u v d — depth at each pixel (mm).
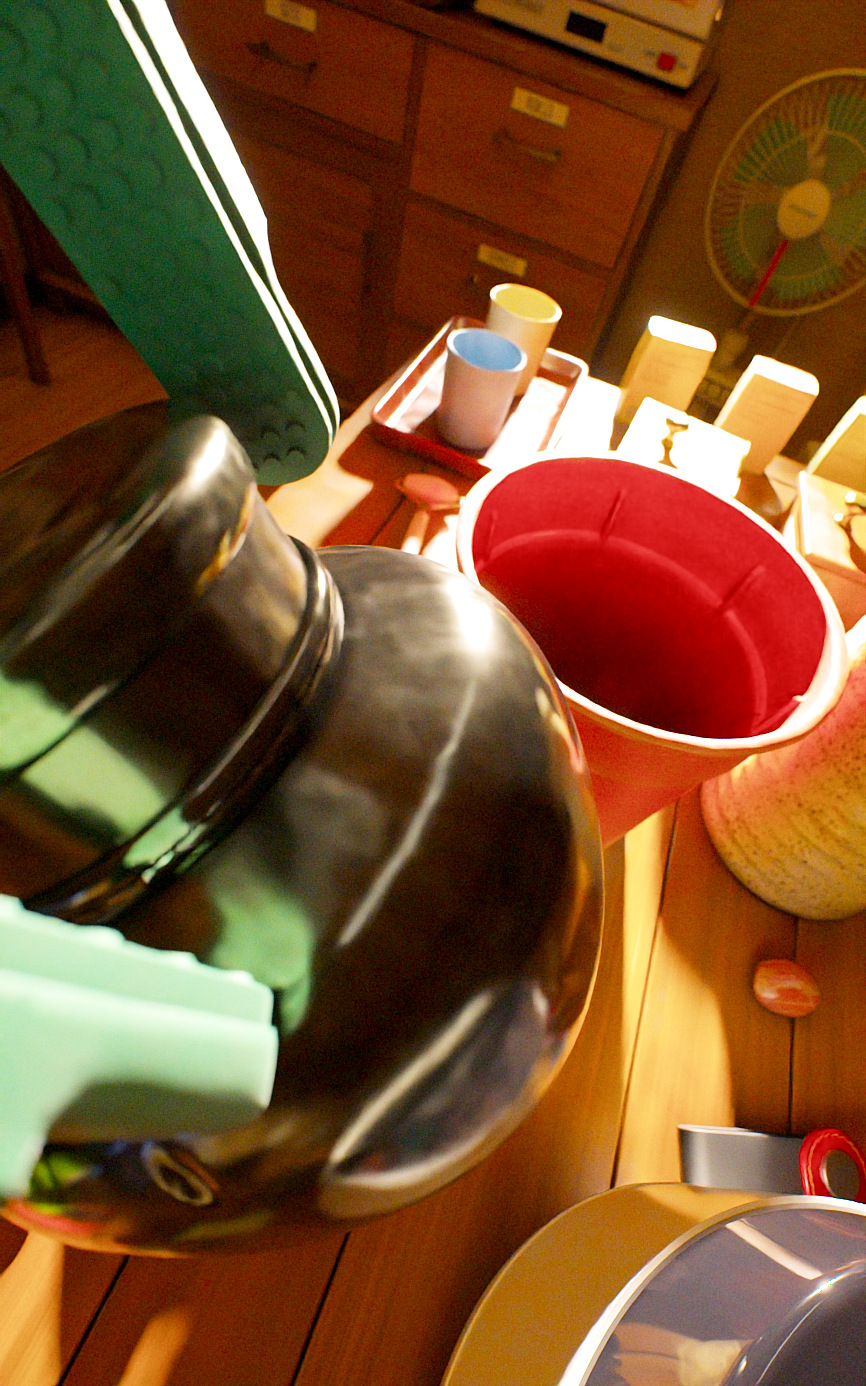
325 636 83
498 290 595
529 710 89
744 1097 308
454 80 1165
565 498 316
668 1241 161
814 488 537
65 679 58
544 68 1102
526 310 618
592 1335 148
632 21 1074
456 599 101
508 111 1168
